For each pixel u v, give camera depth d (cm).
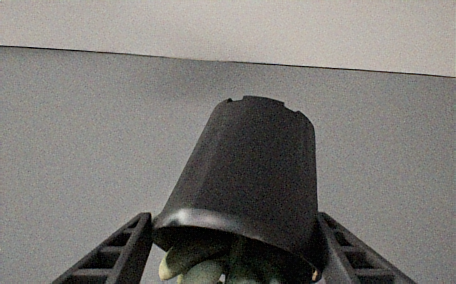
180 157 32.5
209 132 15.6
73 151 32.7
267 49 45.6
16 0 45.2
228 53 46.3
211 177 13.7
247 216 12.6
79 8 45.0
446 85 43.6
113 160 32.0
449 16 41.6
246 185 13.2
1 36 47.9
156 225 13.9
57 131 34.9
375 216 28.0
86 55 47.0
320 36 44.2
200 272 13.7
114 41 46.9
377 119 37.8
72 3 44.8
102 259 12.3
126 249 12.3
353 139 35.1
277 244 12.3
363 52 44.7
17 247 24.9
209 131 15.6
